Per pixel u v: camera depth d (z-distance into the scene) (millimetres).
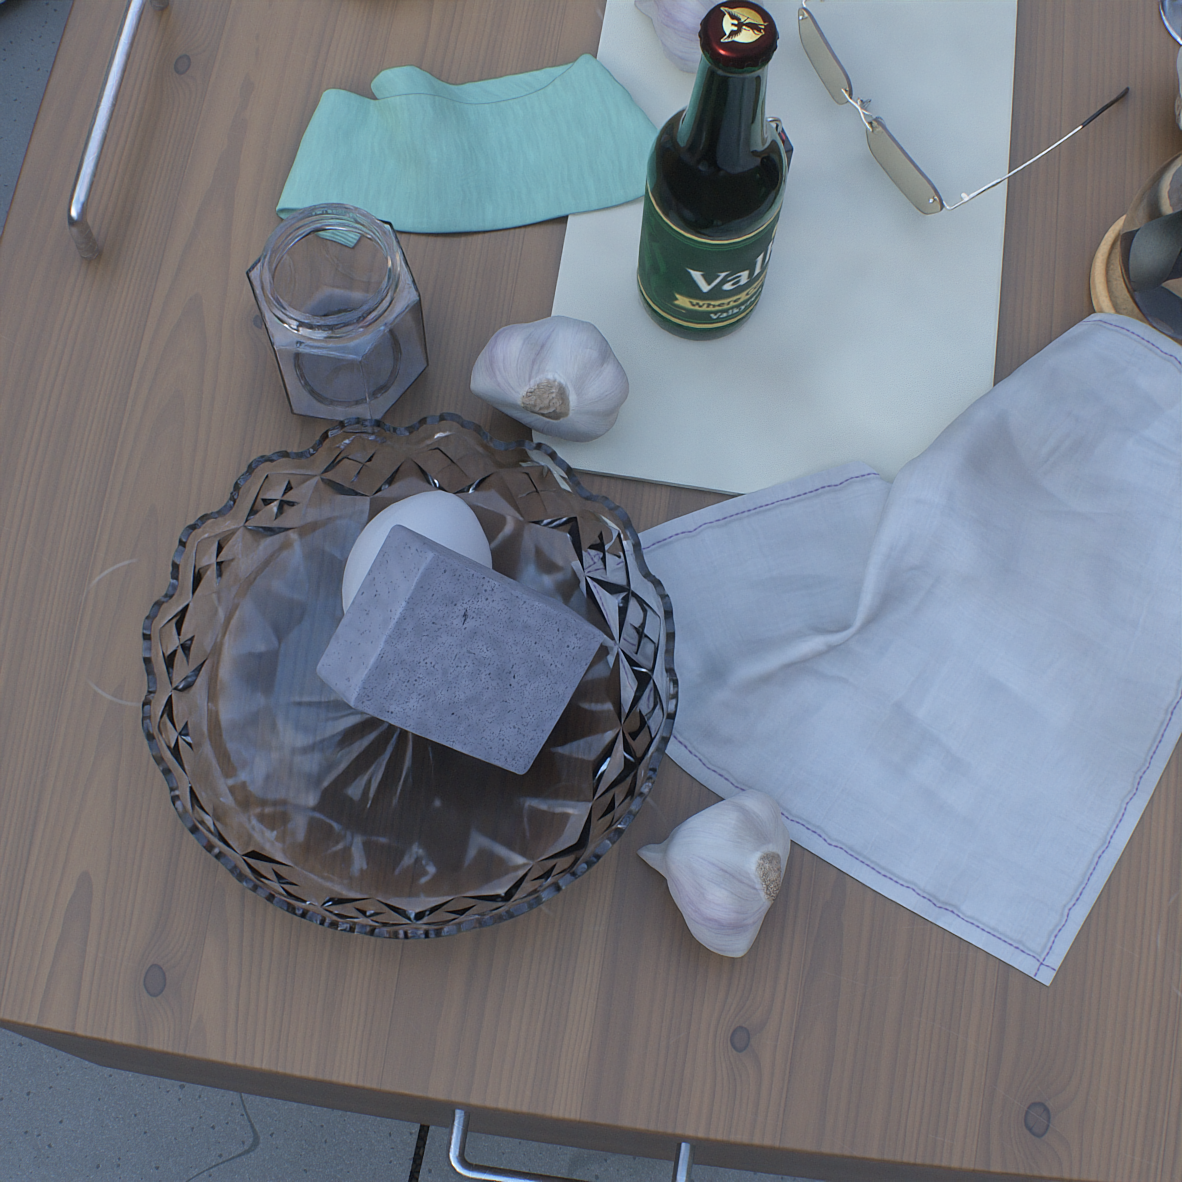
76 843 893
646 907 888
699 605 928
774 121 929
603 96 992
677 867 854
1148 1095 864
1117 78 1018
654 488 946
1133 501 944
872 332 967
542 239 984
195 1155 1618
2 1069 1636
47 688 914
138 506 941
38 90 1915
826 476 940
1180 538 940
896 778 903
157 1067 1172
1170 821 901
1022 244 987
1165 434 957
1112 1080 866
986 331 968
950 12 1024
